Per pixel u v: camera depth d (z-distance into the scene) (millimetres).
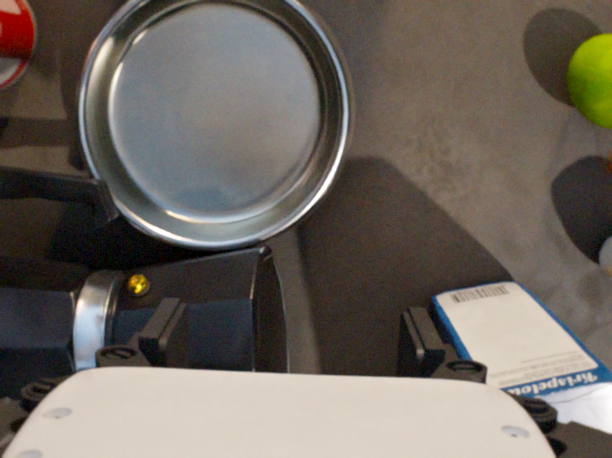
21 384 355
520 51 431
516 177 444
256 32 404
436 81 435
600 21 427
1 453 141
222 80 409
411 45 431
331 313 459
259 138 414
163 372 155
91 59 383
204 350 344
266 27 404
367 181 445
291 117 412
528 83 434
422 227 450
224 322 345
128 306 359
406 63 433
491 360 335
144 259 454
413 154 442
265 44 405
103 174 398
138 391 140
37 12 428
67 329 358
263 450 114
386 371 465
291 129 413
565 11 426
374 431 124
